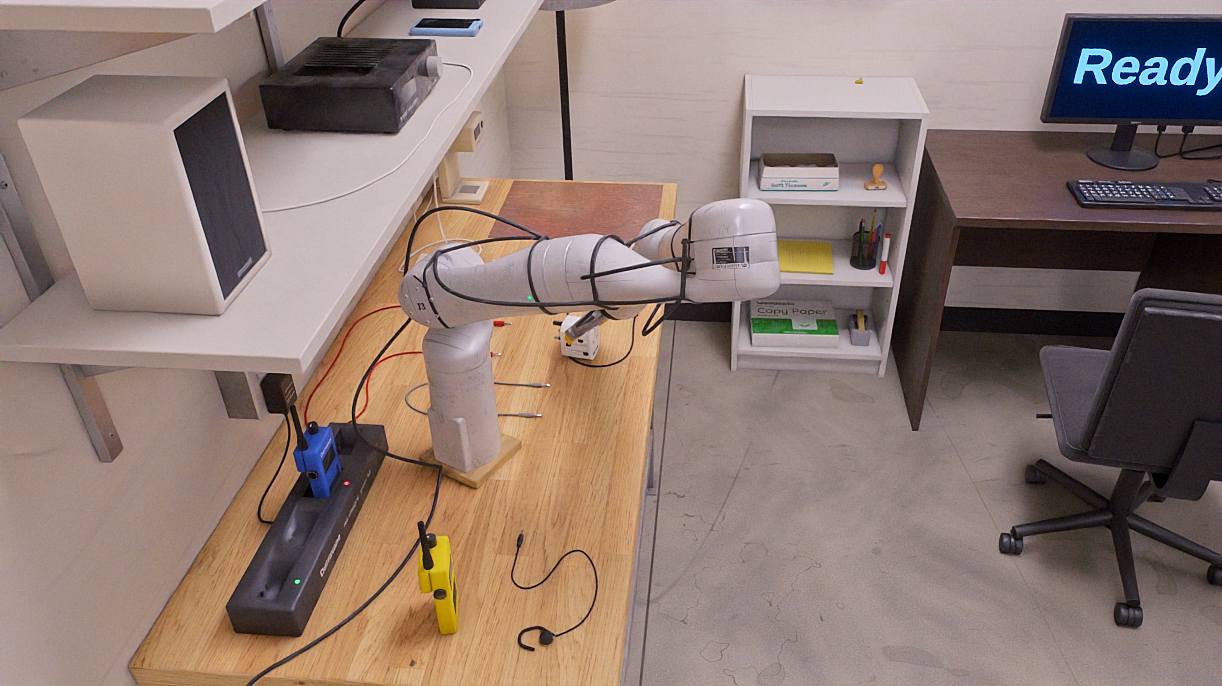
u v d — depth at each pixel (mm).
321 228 1035
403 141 1241
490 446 1369
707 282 1004
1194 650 2191
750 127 2644
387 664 1109
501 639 1137
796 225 3111
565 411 1503
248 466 1395
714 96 2912
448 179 2107
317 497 1275
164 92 842
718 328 3336
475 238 1997
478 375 1292
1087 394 2231
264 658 1119
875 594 2334
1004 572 2390
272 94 1237
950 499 2609
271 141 1245
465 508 1323
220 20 677
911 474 2695
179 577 1224
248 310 896
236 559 1249
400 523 1301
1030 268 3146
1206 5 2644
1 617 917
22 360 859
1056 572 2388
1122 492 2344
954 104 2860
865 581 2369
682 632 2245
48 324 879
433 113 1325
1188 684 2116
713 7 2763
